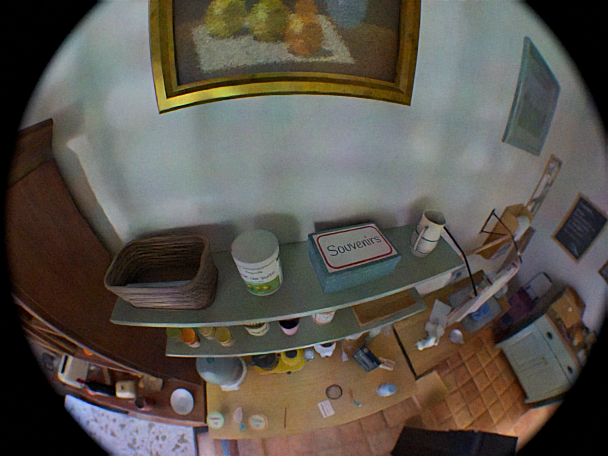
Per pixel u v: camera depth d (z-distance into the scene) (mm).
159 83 214
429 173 520
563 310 730
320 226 554
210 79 251
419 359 864
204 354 513
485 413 838
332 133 391
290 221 518
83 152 233
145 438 396
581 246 711
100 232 367
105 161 273
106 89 187
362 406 676
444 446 463
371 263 408
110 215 352
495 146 505
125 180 319
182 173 361
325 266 401
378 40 261
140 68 197
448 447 434
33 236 132
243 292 423
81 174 258
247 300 407
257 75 269
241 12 189
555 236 1035
